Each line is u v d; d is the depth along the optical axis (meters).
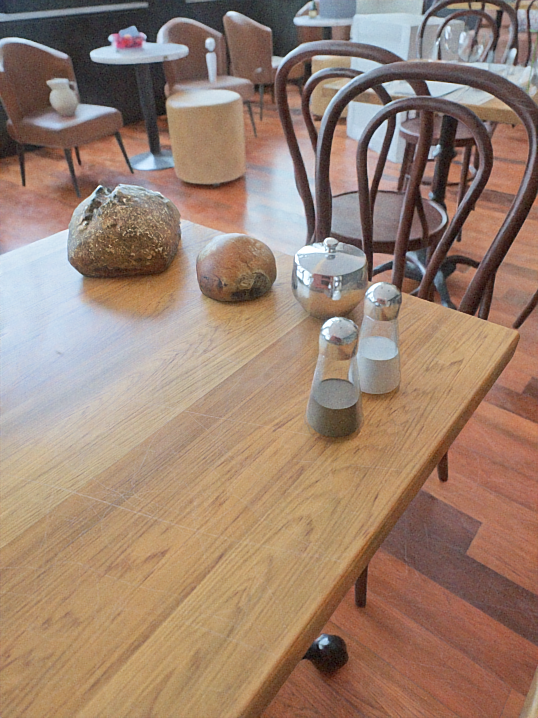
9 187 3.193
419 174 1.228
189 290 0.643
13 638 0.315
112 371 0.519
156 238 0.648
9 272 0.693
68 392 0.496
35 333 0.577
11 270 0.697
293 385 0.496
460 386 0.488
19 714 0.283
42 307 0.620
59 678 0.297
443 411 0.462
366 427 0.449
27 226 2.708
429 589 1.108
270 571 0.346
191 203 2.908
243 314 0.597
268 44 4.028
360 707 0.938
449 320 0.577
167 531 0.372
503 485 1.320
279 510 0.384
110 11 3.890
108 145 3.876
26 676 0.298
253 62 4.125
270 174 3.265
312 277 0.541
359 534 0.366
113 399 0.486
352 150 3.625
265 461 0.421
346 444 0.434
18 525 0.379
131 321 0.591
